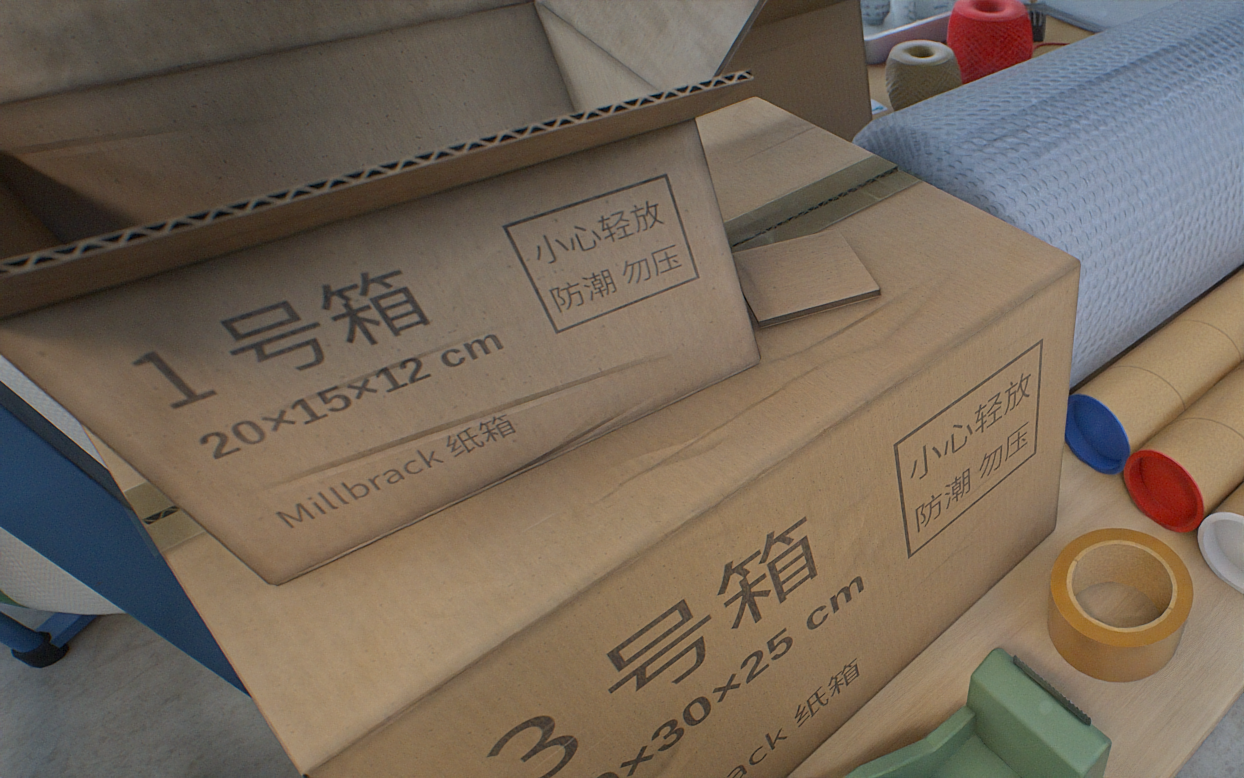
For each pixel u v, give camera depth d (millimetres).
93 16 299
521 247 286
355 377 274
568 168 282
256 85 322
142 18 305
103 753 657
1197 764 696
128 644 720
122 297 223
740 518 351
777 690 447
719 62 302
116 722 674
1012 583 616
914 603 521
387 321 271
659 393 360
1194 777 689
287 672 275
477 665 284
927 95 984
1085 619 541
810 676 466
